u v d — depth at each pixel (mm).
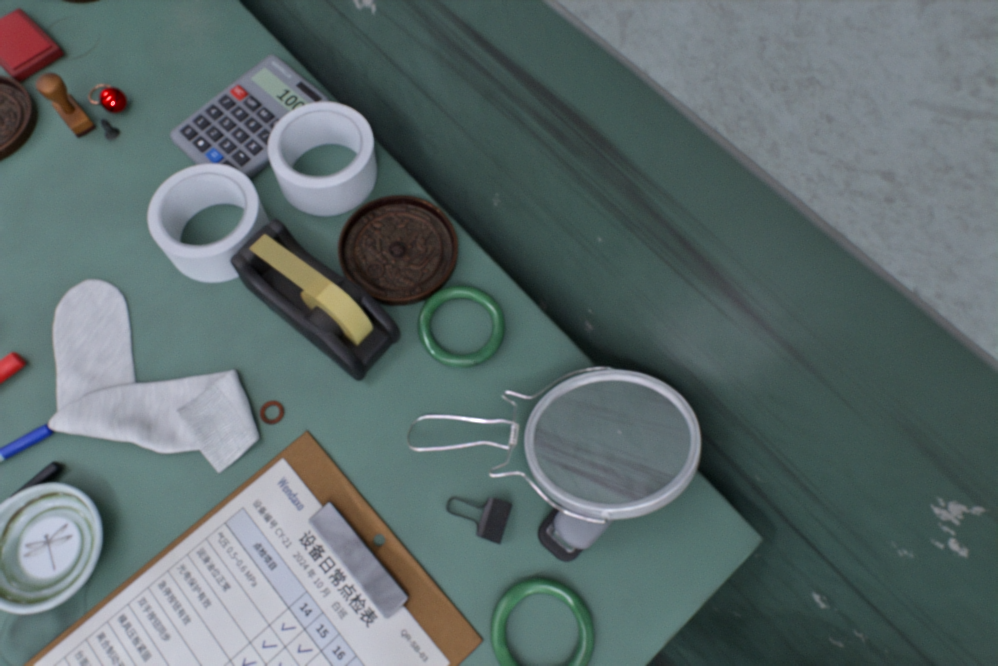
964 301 267
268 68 695
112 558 522
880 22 227
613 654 498
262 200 653
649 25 309
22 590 501
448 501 538
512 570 521
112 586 513
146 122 690
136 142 680
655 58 319
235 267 566
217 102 681
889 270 286
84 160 671
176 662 489
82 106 698
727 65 288
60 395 570
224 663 490
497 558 524
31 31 720
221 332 598
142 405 566
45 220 643
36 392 574
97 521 510
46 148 676
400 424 566
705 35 288
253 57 726
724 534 533
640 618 508
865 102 249
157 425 559
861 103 250
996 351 269
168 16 749
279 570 515
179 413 560
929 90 228
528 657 497
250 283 577
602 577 519
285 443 559
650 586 517
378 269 620
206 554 520
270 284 593
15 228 639
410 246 629
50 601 489
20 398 572
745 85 287
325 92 707
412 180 664
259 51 729
